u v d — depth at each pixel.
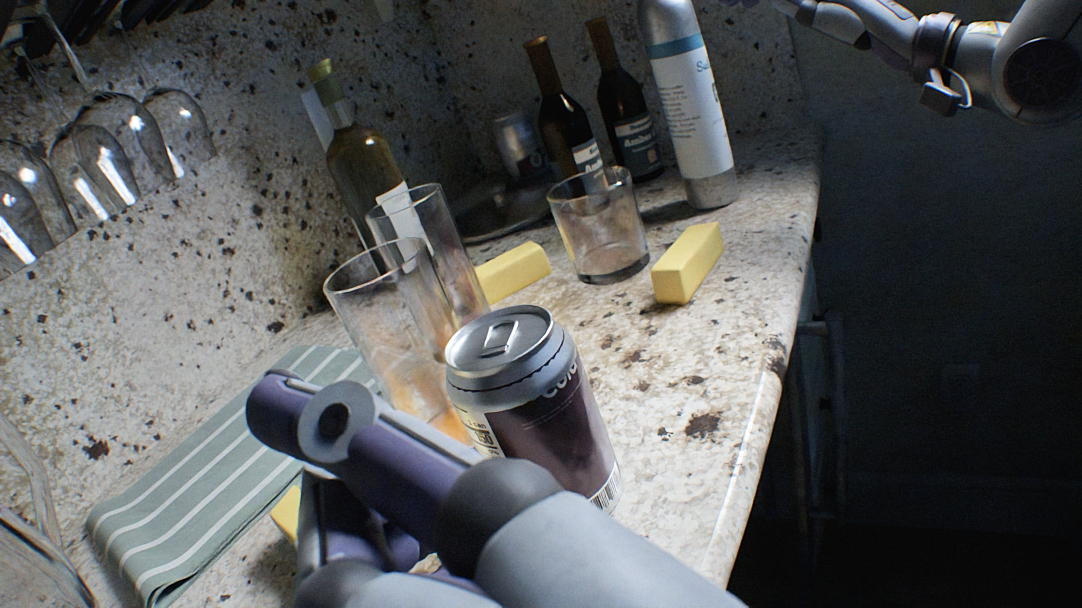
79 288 0.522
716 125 0.585
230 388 0.652
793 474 0.786
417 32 0.967
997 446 0.916
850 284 0.912
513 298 0.601
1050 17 0.272
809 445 0.837
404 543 0.152
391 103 0.918
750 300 0.450
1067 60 0.270
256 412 0.119
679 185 0.731
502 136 0.922
